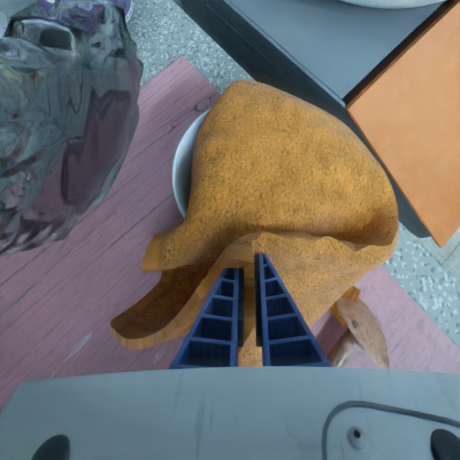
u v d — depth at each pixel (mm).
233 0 390
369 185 220
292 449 80
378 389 90
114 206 296
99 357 258
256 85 235
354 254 190
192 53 353
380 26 371
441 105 371
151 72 346
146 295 253
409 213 383
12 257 285
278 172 204
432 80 366
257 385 90
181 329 187
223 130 210
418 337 257
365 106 337
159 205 295
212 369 94
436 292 268
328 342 257
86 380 93
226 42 479
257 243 171
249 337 192
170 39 361
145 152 313
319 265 191
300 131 217
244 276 155
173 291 250
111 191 301
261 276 156
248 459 78
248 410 86
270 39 369
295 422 84
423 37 359
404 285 270
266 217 195
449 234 381
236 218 190
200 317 136
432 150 369
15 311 271
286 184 203
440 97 371
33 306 272
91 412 87
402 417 85
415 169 362
